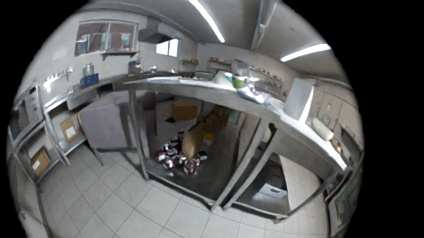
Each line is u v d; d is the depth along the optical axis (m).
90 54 0.913
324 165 0.311
